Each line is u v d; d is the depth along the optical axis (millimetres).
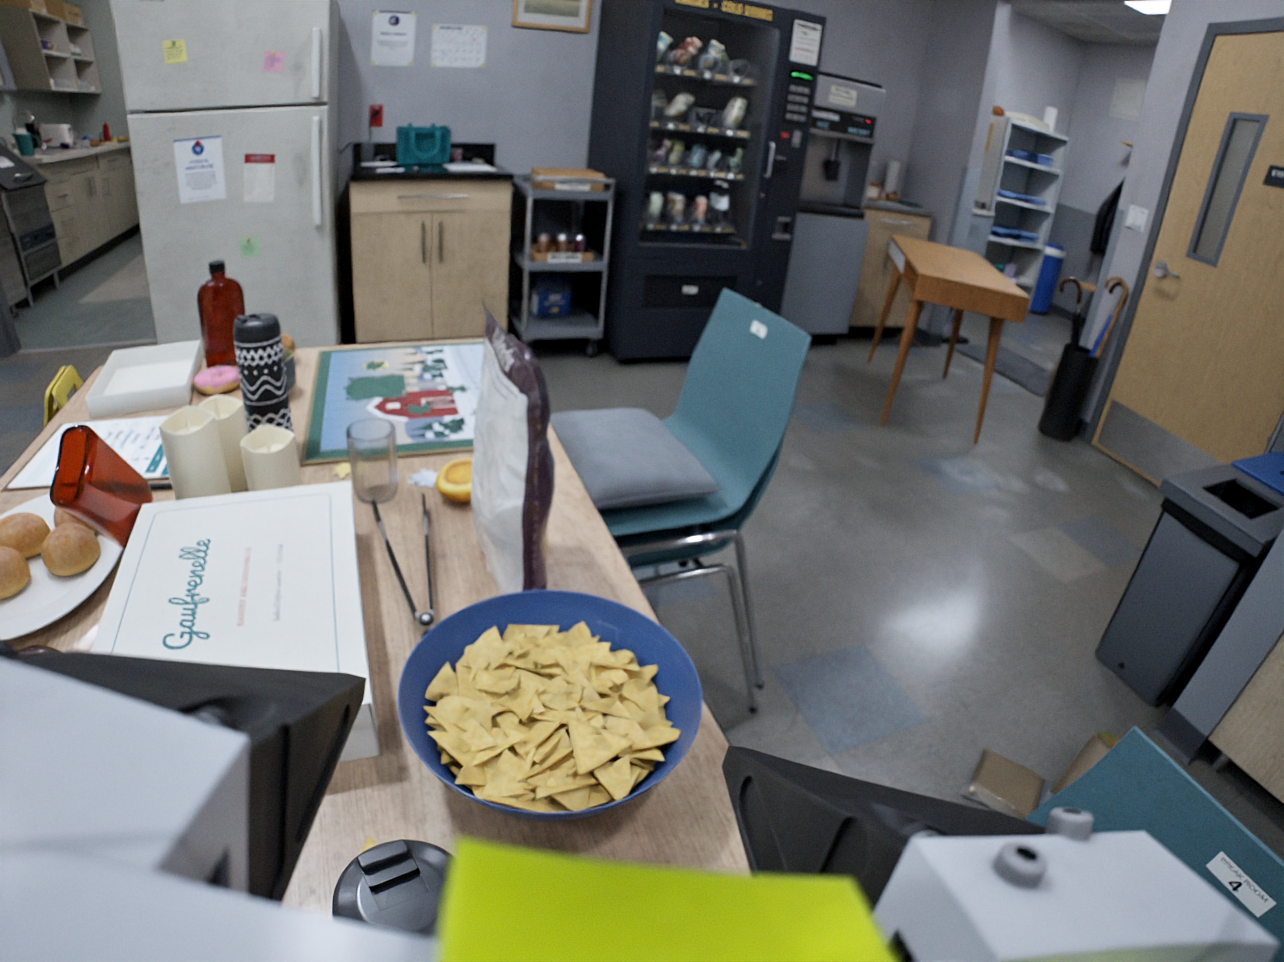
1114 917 59
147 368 1206
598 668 622
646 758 530
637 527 1283
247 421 935
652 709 582
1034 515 2615
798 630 1893
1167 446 2924
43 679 52
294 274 2734
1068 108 5639
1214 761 1461
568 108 3536
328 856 463
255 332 870
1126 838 75
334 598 625
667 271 3340
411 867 273
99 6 4877
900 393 3653
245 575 632
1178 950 56
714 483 1353
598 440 1354
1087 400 3370
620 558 862
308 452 985
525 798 492
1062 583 2204
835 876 84
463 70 3239
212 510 717
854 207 3998
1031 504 2696
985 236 5384
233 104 2305
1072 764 1426
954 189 4080
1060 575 2247
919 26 3969
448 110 3315
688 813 550
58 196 3996
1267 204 2311
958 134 3962
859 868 79
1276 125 2230
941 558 2279
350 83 3059
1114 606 2102
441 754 520
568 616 663
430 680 576
